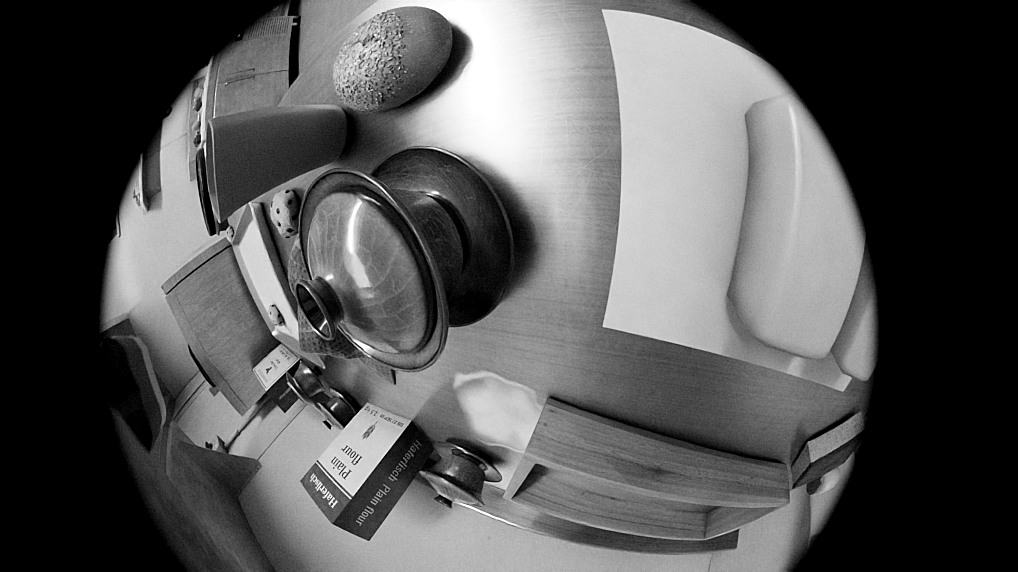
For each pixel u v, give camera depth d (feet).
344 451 1.057
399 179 0.369
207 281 1.266
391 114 0.319
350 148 0.398
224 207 0.206
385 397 1.143
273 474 1.451
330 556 0.936
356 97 0.228
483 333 0.560
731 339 0.289
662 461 0.419
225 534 0.499
